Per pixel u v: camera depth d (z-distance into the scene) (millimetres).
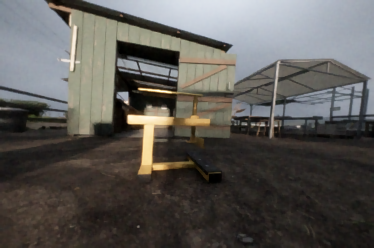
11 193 325
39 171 471
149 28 1725
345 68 2676
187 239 213
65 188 361
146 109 4601
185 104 1824
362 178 510
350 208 310
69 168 512
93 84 1577
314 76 3167
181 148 1016
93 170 499
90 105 1583
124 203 303
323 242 215
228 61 1793
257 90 4377
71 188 361
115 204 298
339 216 281
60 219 243
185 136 1843
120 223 242
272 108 2252
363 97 2892
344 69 2689
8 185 361
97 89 1591
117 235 216
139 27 1670
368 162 771
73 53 1482
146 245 201
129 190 361
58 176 435
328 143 1756
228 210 287
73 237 207
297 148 1224
